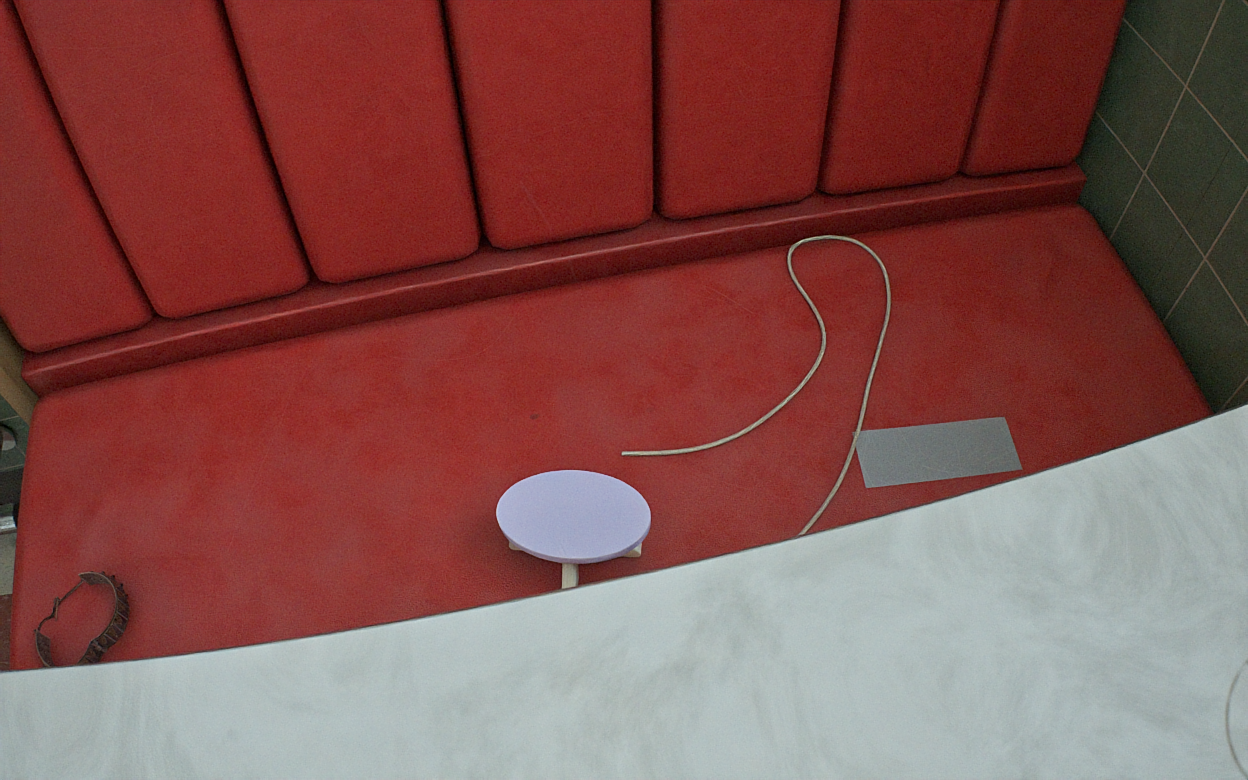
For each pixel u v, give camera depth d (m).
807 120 0.684
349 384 0.684
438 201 0.667
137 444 0.653
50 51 0.481
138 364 0.715
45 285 0.622
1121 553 0.280
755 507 0.619
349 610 0.578
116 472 0.638
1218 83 0.584
